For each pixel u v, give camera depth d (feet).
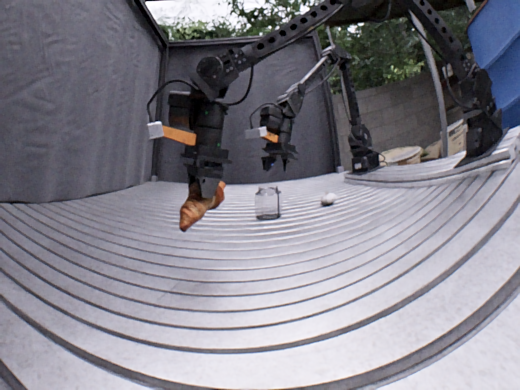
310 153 3.540
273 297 0.330
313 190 2.245
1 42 1.370
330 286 0.259
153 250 0.908
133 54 3.810
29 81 1.587
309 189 2.355
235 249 0.937
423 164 1.062
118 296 0.357
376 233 0.545
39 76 1.731
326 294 0.215
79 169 1.916
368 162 1.956
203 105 1.350
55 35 2.020
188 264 0.751
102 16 2.942
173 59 5.345
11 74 1.402
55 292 0.215
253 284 0.484
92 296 0.292
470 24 1.949
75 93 2.193
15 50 1.487
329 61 2.801
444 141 2.007
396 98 6.606
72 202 1.559
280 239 1.004
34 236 0.645
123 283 0.472
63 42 2.108
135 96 3.638
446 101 5.251
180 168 3.920
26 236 0.606
